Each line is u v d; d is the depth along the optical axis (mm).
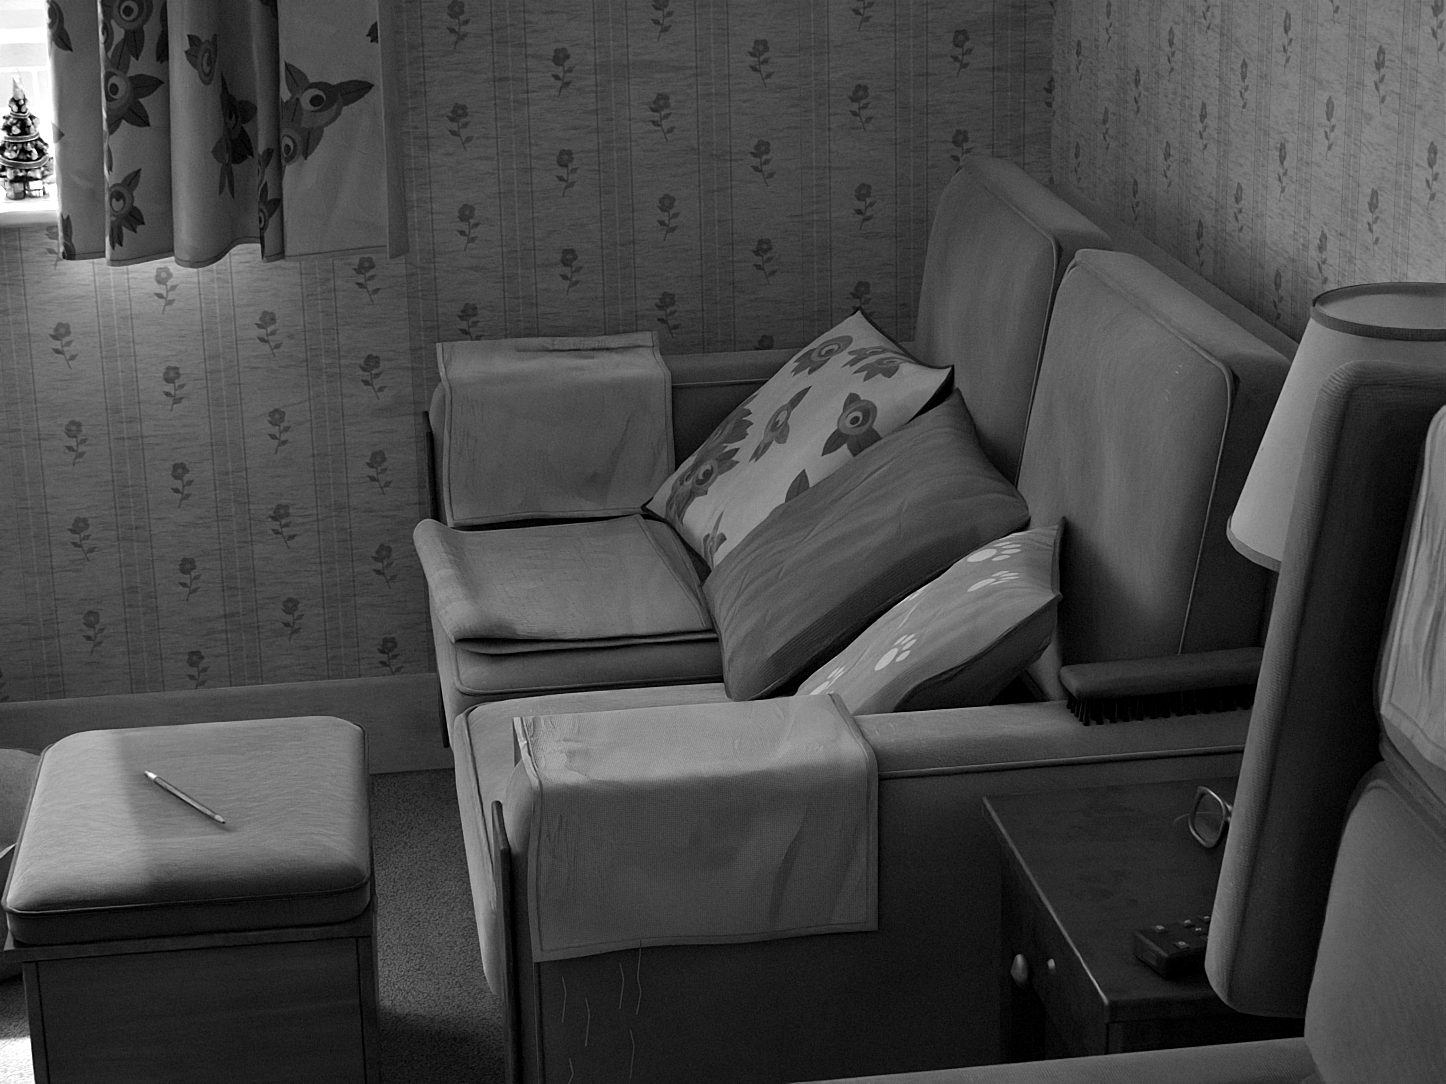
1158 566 2604
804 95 3820
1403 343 2064
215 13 3565
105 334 3781
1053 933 2124
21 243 3730
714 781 2355
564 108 3779
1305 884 1715
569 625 3207
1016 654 2534
